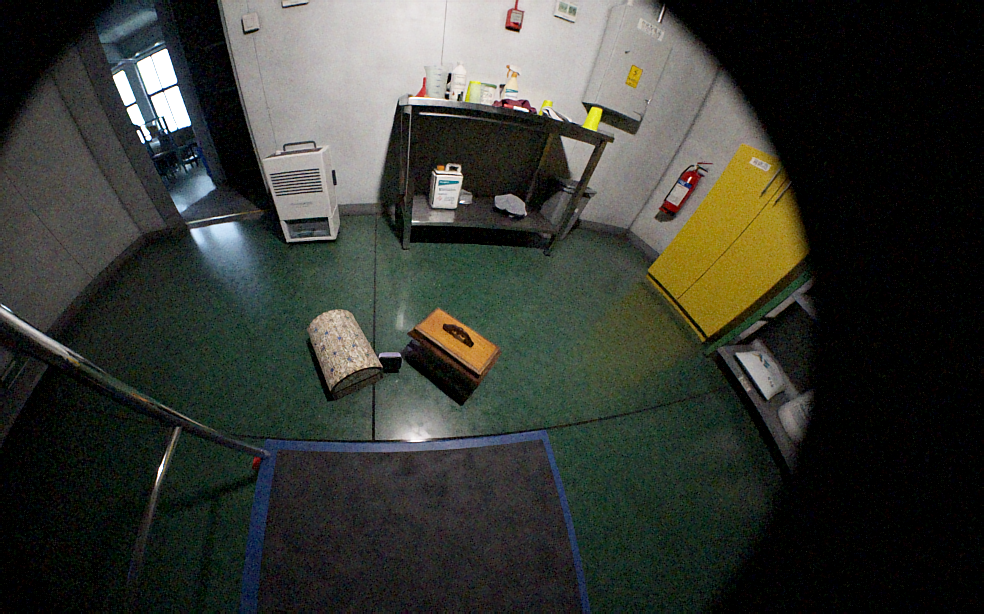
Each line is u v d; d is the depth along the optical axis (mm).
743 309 642
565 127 768
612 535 459
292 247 1461
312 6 678
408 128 1259
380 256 1362
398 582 342
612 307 1094
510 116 790
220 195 2472
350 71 979
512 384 816
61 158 788
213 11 1500
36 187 682
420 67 963
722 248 724
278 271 1287
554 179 1317
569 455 636
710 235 783
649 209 1433
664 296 1184
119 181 1251
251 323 1026
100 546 398
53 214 847
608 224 1698
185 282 1267
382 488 461
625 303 1121
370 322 1021
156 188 1454
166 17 1073
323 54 892
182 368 863
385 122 1229
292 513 423
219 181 2872
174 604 356
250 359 898
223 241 1591
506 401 774
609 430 672
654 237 1441
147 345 943
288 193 1181
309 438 704
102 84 708
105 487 522
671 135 954
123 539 434
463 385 718
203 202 2364
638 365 841
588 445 649
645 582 346
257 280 1239
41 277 837
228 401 777
